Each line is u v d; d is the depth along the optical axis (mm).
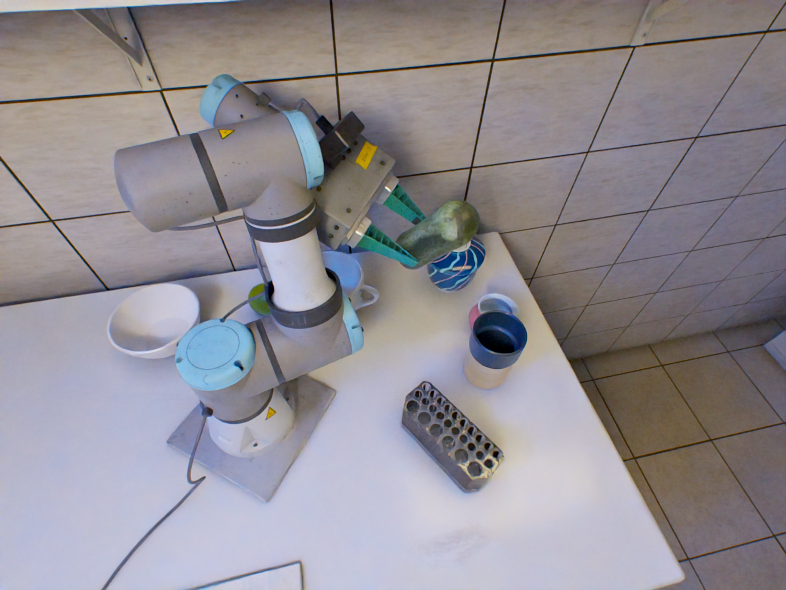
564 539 579
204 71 604
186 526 582
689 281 1418
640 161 934
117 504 597
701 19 712
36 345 747
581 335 1564
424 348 755
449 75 687
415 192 860
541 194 945
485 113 756
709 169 1006
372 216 884
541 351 755
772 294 1647
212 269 901
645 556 570
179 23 555
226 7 552
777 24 751
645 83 782
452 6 610
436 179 846
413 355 746
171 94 618
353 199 512
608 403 1617
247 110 497
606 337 1623
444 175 843
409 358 742
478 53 670
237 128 388
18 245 756
